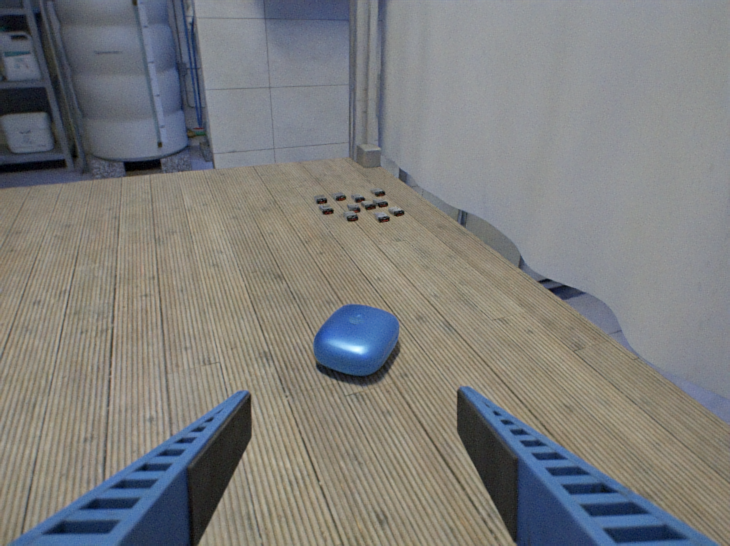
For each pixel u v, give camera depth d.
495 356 0.349
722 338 0.309
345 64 1.662
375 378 0.325
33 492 0.242
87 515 0.090
